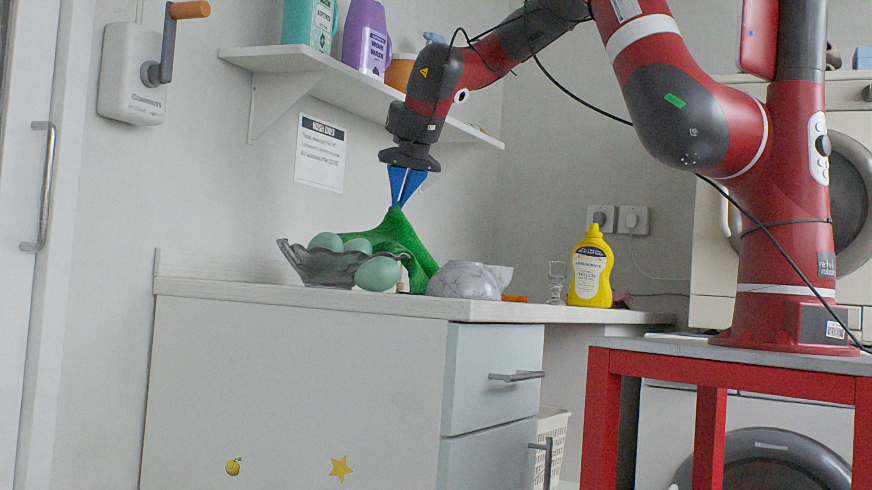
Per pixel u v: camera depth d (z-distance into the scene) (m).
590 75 2.917
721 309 2.212
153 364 1.588
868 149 2.104
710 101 1.274
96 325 1.492
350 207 2.194
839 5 2.624
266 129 1.818
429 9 2.527
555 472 2.067
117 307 1.532
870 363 1.107
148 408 1.585
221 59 1.745
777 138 1.361
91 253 1.476
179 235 1.661
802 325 1.286
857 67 2.233
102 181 1.491
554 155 2.945
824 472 1.967
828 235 1.333
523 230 2.969
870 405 1.100
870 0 2.591
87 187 1.463
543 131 2.967
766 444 2.018
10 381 1.366
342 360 1.433
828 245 1.328
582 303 2.090
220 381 1.526
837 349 1.273
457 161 2.477
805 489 2.379
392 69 2.170
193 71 1.676
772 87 1.379
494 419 1.502
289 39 1.764
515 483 1.604
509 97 3.027
